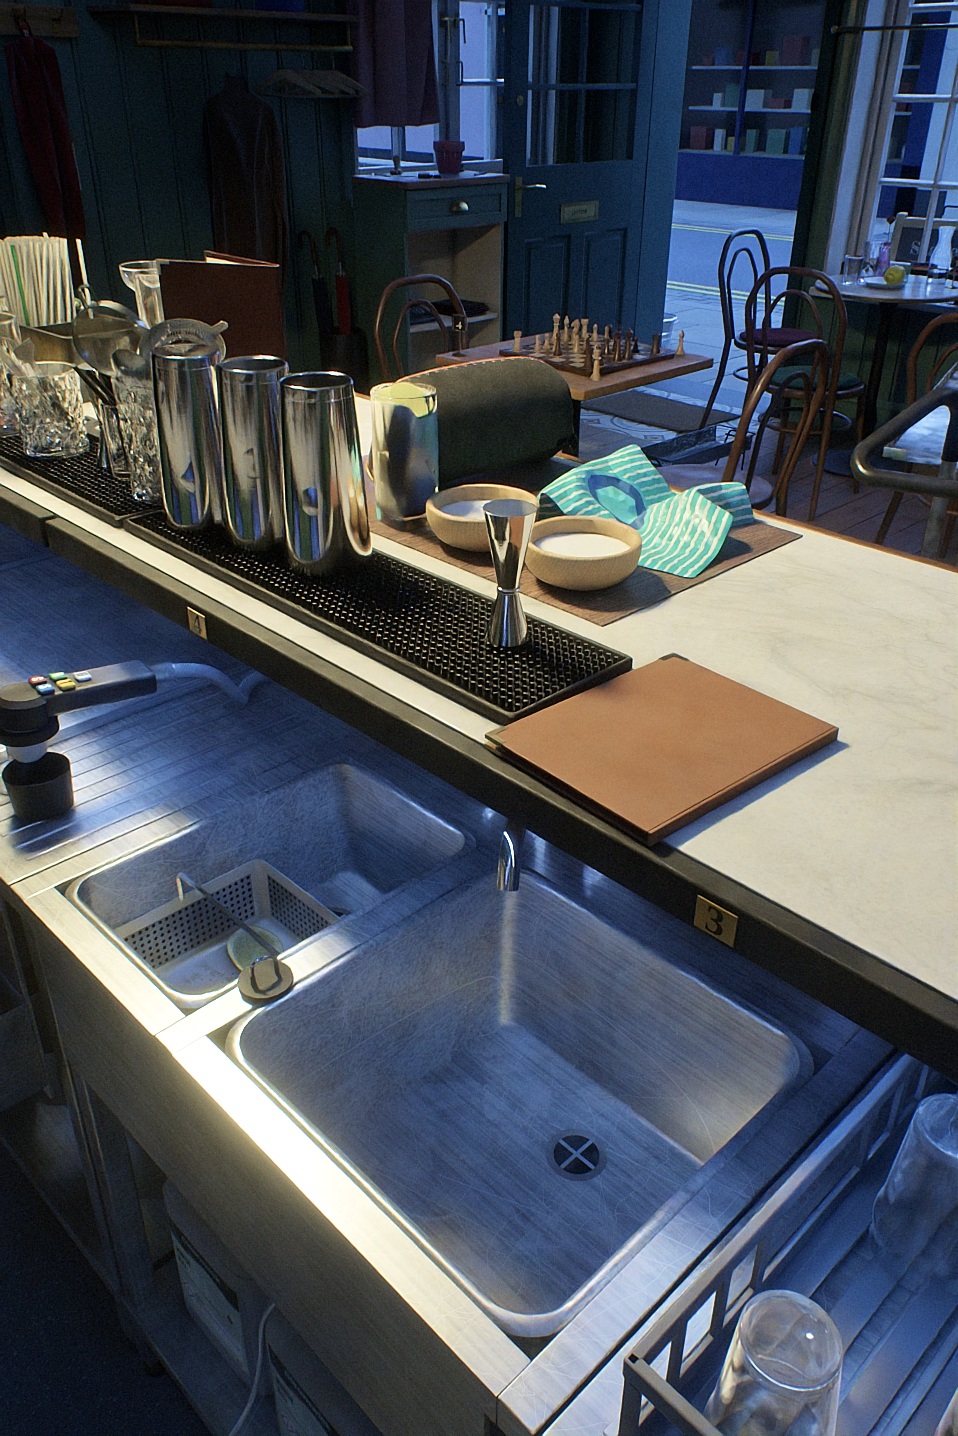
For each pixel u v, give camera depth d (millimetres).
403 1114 1113
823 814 768
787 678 941
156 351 1141
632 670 951
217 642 1058
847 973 640
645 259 5987
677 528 1196
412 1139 1088
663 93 5634
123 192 4297
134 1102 1034
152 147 4313
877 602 1078
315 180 4844
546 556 1059
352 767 1282
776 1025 938
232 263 1474
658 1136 1093
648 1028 1054
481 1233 1001
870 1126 758
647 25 5325
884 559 1173
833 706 900
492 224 5089
